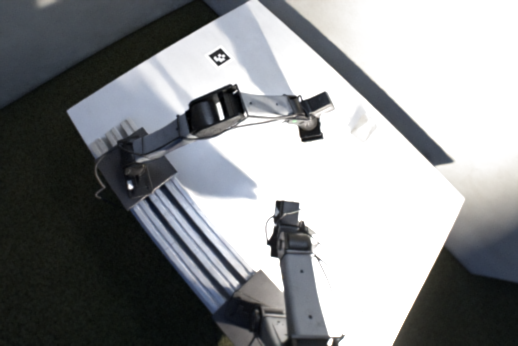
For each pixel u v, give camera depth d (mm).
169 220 798
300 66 1207
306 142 946
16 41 1379
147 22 2094
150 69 1089
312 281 479
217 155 965
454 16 938
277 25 1303
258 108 688
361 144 1067
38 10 1359
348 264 836
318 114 839
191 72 1111
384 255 863
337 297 780
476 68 962
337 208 929
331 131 1077
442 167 1319
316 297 449
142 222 815
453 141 1197
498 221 1196
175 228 789
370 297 790
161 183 844
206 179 918
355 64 1453
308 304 433
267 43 1241
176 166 923
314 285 472
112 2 1713
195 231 829
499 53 871
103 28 1812
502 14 807
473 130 1089
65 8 1482
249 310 690
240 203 895
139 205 810
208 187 905
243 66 1163
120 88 1029
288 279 479
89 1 1575
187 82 1087
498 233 1229
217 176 929
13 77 1516
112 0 1701
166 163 878
